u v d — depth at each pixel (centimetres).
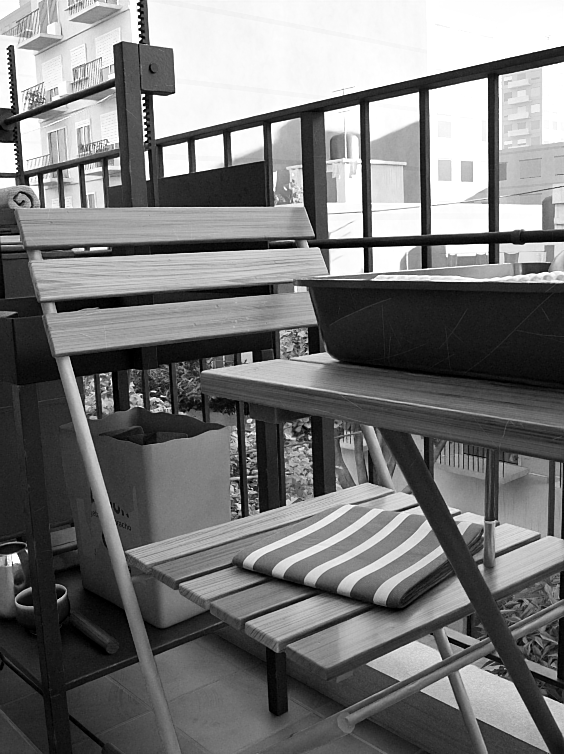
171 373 176.9
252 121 142.9
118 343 91.0
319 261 112.7
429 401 35.5
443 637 102.1
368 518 89.7
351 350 46.4
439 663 100.1
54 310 89.3
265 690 145.3
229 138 151.8
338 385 40.4
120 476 124.0
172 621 125.2
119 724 136.2
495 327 38.0
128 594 82.3
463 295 38.9
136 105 105.2
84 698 144.6
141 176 106.7
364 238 125.2
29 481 103.5
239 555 80.0
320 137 133.8
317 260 112.6
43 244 90.3
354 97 123.9
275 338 148.5
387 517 89.2
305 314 107.8
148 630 124.6
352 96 124.2
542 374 36.7
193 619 127.8
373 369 45.9
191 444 123.3
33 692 147.1
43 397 178.4
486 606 56.5
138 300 108.4
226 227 105.8
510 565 78.2
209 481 126.9
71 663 115.1
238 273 104.1
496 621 57.4
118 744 130.5
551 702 119.9
